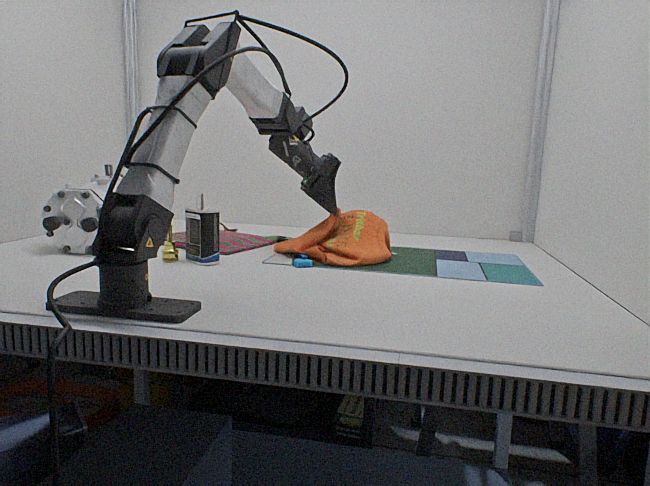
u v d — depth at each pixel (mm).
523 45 1346
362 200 1493
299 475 1421
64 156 1301
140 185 671
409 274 949
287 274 921
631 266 767
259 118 976
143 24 1534
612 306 789
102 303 655
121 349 613
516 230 1424
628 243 783
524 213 1388
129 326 630
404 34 1397
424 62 1399
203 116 1544
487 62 1369
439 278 933
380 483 1399
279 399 2054
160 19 1521
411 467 1477
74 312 663
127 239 657
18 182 1158
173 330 621
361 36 1420
